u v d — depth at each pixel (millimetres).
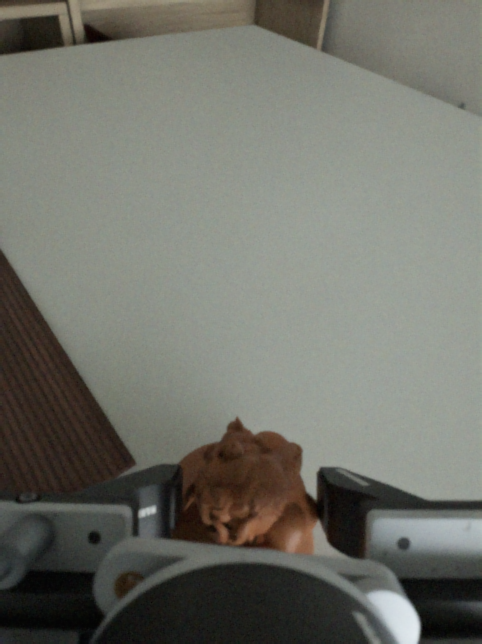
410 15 965
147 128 478
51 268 308
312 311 299
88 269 310
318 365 267
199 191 395
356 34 1094
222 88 582
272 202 392
